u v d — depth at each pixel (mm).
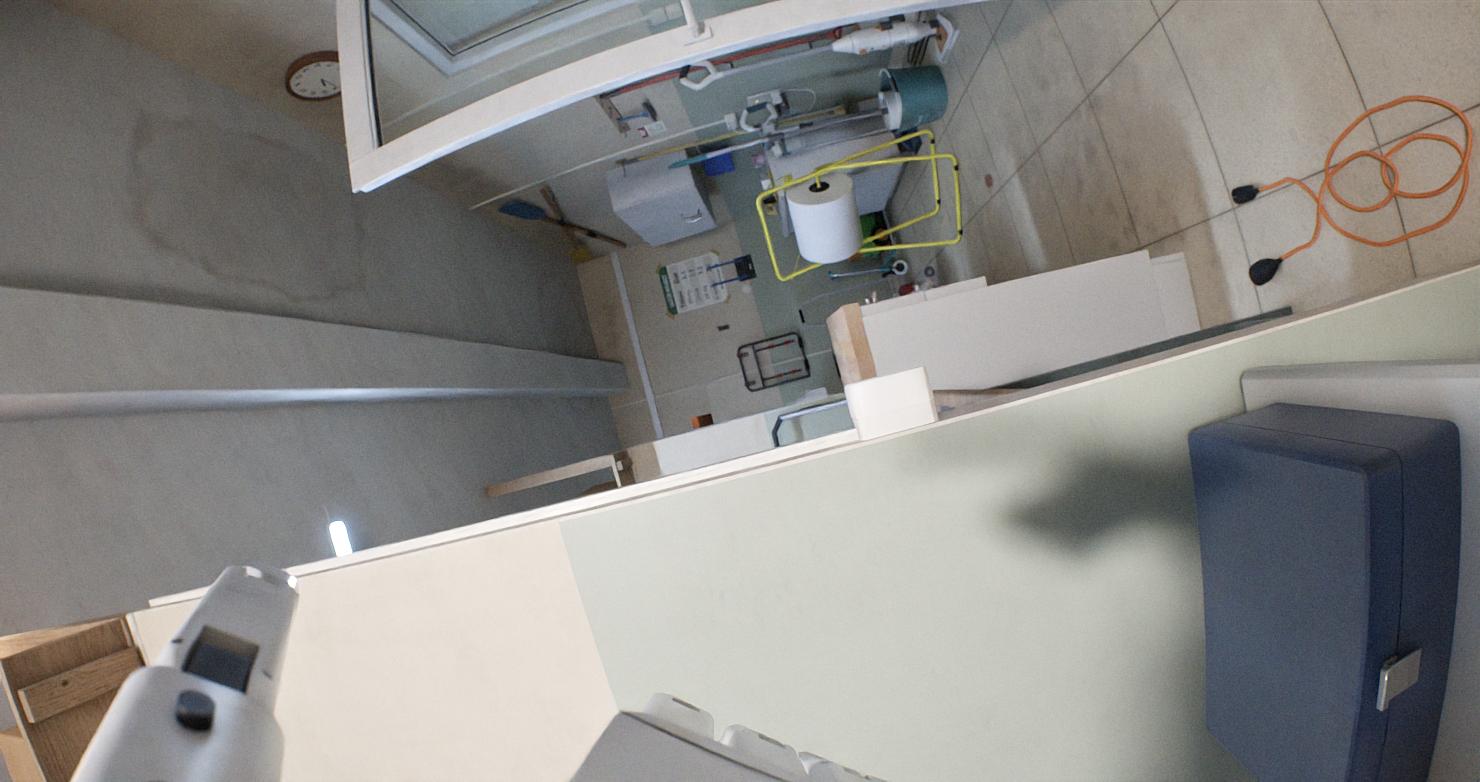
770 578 500
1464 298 405
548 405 4500
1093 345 1450
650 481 538
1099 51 1438
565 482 4456
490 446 3500
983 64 2258
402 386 2413
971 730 490
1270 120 914
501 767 537
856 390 494
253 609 74
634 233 5491
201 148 1642
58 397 925
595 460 3236
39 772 392
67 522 1021
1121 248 1726
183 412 1492
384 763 553
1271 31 804
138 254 1363
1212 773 467
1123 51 1328
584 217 4724
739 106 3523
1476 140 456
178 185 1536
